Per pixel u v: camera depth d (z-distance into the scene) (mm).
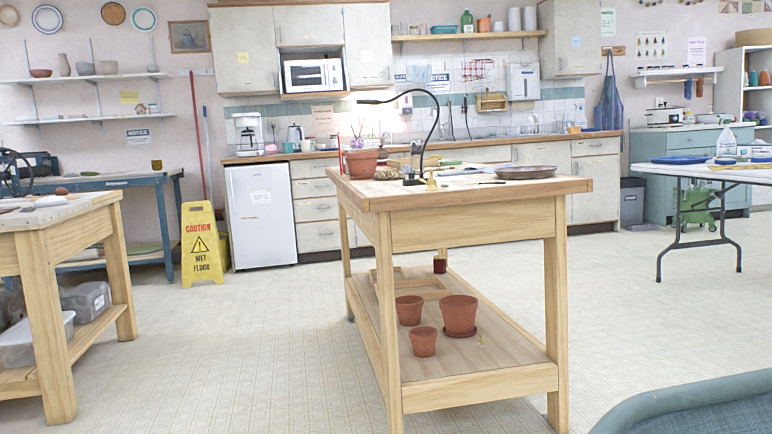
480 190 1551
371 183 1910
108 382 2438
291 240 4286
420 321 2215
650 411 479
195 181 4711
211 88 4627
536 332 2685
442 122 5015
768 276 3321
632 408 477
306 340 2782
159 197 4000
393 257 4474
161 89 4558
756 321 2639
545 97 5158
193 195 4724
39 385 2078
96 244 4226
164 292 3873
